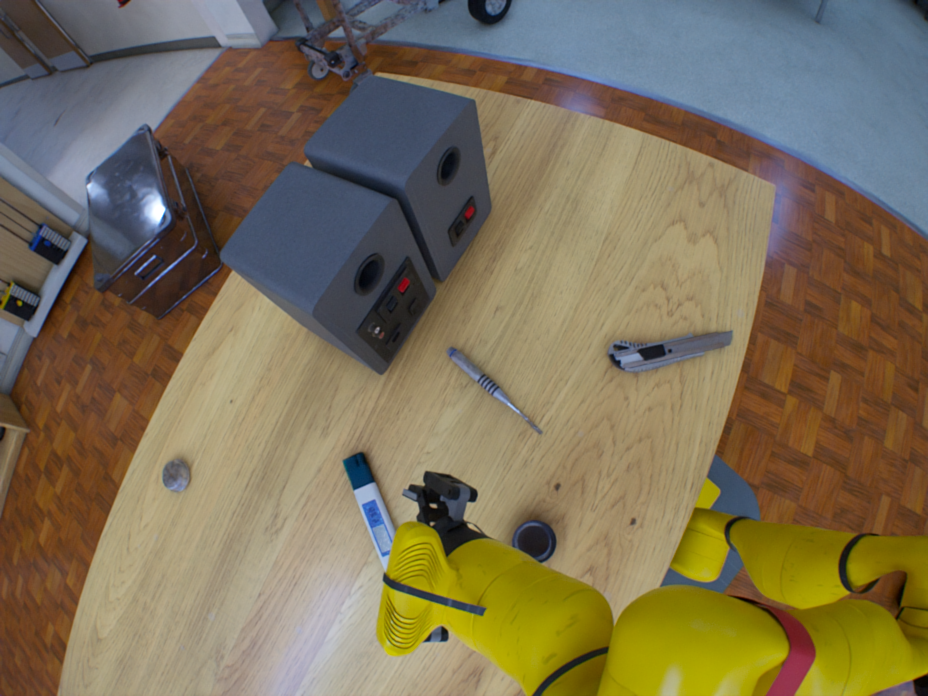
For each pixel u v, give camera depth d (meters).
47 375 1.756
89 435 1.579
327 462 0.547
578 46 1.687
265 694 0.467
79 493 1.507
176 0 1.941
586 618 0.200
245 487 0.558
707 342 0.487
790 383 1.121
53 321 1.861
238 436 0.583
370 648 0.467
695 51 1.574
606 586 0.441
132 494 0.592
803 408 1.090
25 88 3.772
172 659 0.500
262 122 1.912
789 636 0.122
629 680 0.135
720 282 0.514
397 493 0.519
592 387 0.511
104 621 0.536
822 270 1.189
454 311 0.574
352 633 0.476
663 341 0.498
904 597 0.188
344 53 1.558
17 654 1.336
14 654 1.339
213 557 0.537
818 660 0.118
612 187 0.585
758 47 1.529
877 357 1.060
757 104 1.431
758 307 1.209
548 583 0.220
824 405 1.074
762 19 1.590
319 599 0.496
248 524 0.542
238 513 0.549
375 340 0.494
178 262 1.495
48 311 1.899
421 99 0.422
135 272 1.402
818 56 1.459
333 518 0.524
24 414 1.729
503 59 1.730
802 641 0.121
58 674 1.270
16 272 1.638
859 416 1.030
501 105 0.670
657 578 0.431
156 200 1.397
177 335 1.615
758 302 1.213
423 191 0.427
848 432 1.028
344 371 0.580
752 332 1.192
